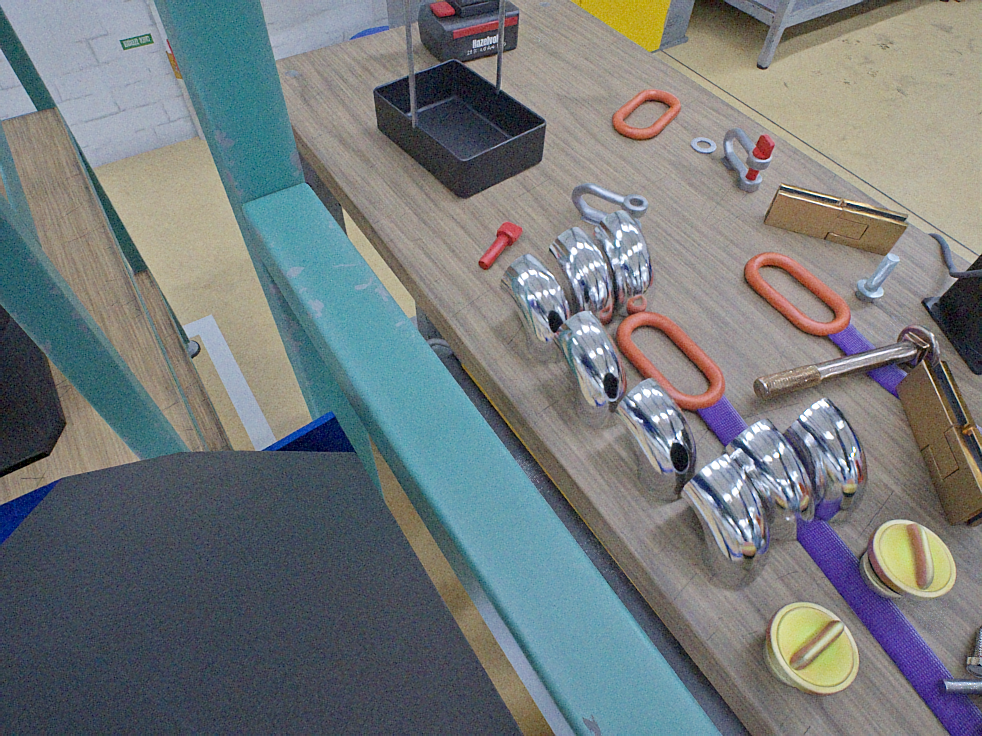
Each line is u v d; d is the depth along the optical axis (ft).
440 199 2.168
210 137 0.787
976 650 1.312
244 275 5.744
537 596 0.537
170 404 2.286
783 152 2.407
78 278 2.643
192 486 0.410
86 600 0.259
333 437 1.009
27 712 0.196
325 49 2.756
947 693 1.264
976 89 8.220
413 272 1.953
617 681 0.499
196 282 5.672
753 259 1.983
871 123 7.631
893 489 1.558
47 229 2.816
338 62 2.693
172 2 0.632
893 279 2.008
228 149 0.774
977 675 1.297
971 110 7.900
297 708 0.232
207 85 0.707
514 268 1.672
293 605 0.294
